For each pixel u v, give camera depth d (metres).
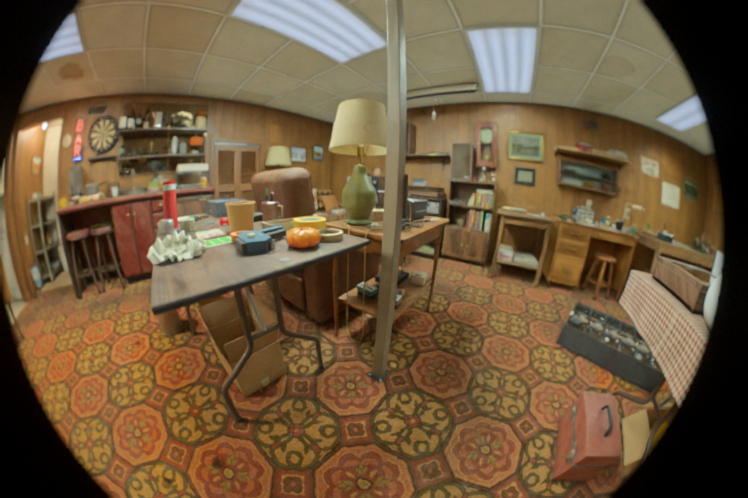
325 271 1.183
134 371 0.521
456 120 2.455
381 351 0.834
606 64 0.492
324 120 3.641
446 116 2.528
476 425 0.550
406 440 0.540
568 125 1.518
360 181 0.962
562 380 0.605
